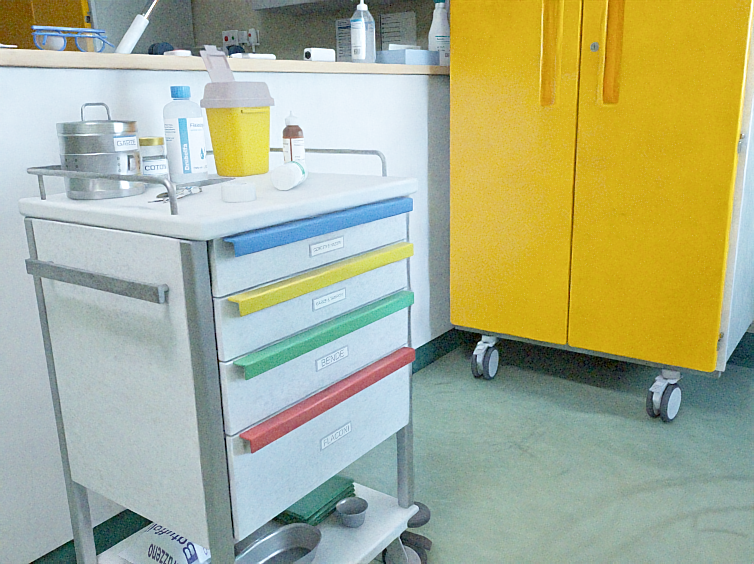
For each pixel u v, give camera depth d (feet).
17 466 4.610
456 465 6.481
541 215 7.489
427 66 7.859
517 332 7.976
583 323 7.482
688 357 6.916
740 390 7.920
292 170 3.814
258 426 3.443
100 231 3.412
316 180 4.287
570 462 6.479
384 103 7.396
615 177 6.942
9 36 12.795
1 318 4.400
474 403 7.768
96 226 3.460
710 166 6.420
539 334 7.818
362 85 7.053
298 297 3.590
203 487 3.390
